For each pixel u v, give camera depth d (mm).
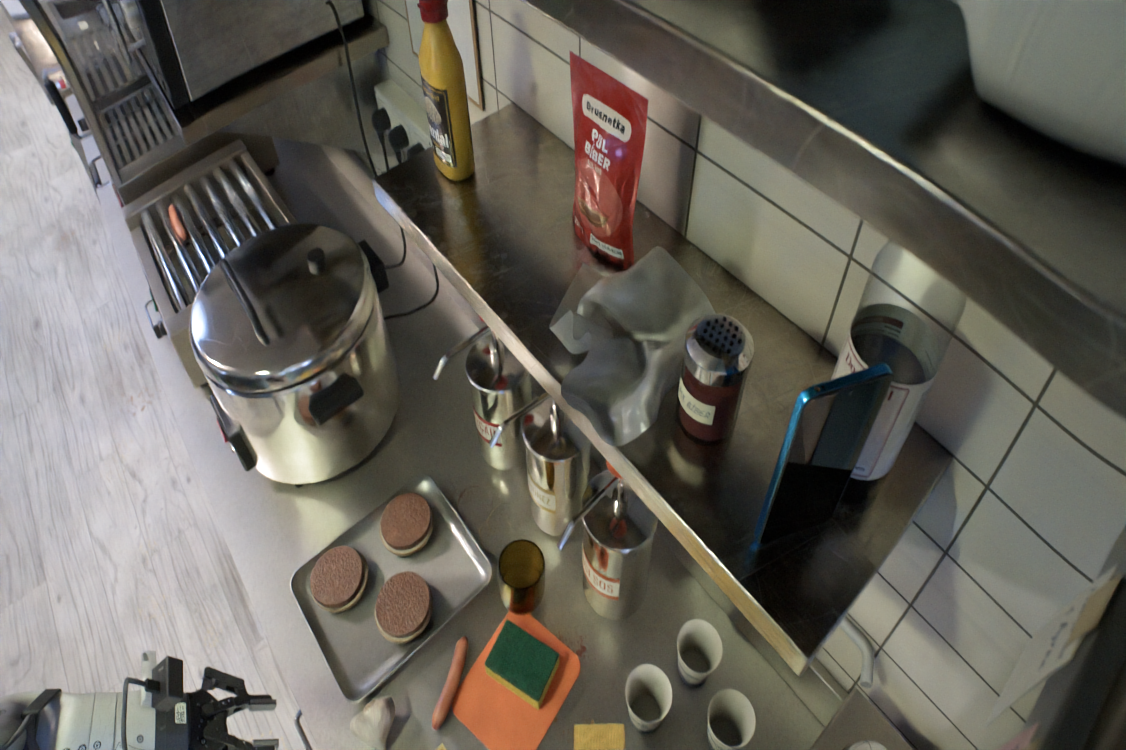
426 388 1359
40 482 2309
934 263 252
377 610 1050
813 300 669
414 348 1423
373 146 1403
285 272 1133
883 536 560
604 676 1019
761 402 646
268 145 1748
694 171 730
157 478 2319
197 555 2143
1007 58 245
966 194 235
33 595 2047
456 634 1063
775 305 716
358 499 1212
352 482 1233
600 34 354
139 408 2507
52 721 732
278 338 1053
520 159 892
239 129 1189
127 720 743
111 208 1766
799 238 651
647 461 610
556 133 918
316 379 1066
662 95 722
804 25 312
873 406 468
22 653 1937
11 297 2922
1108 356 206
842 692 903
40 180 3497
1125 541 363
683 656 1028
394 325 1465
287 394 1055
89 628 1982
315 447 1147
